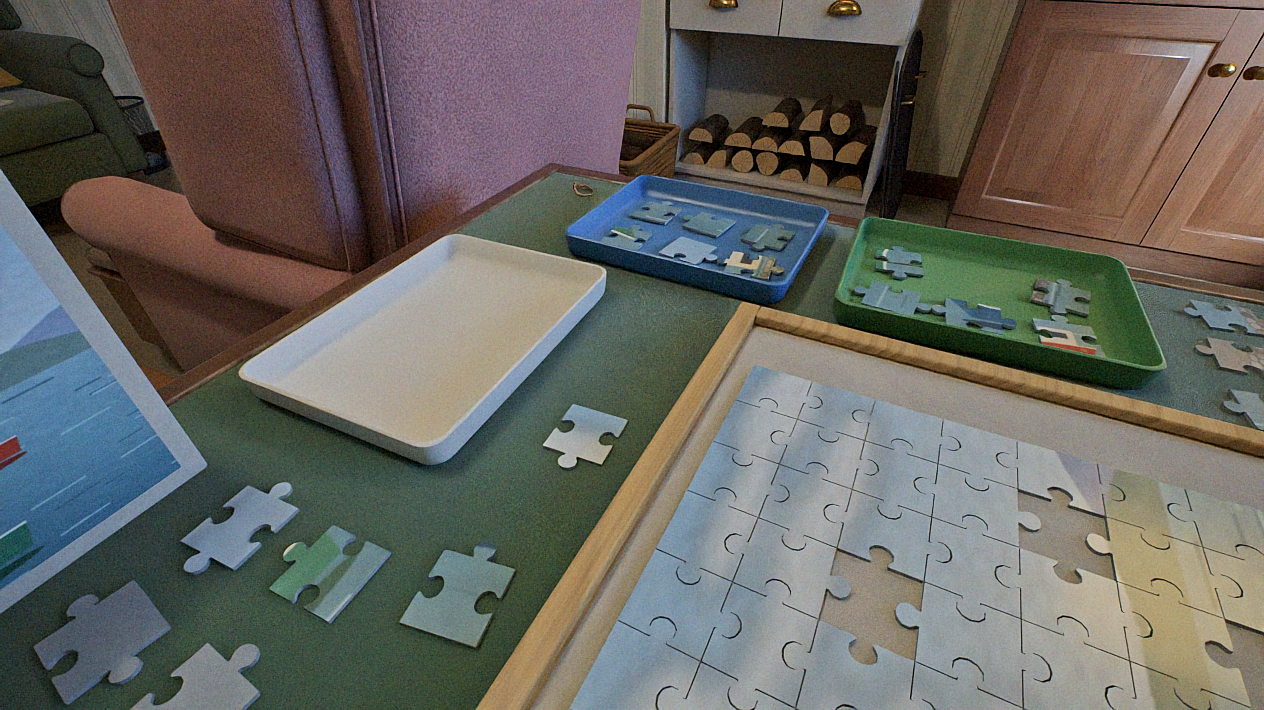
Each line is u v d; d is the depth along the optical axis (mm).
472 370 364
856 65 2178
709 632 225
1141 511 268
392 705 215
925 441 304
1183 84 1578
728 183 2326
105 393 256
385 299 424
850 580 244
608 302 431
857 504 272
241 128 612
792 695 207
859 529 262
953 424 314
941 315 409
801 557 251
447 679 222
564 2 749
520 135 794
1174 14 1509
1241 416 331
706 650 220
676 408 317
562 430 326
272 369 356
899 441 304
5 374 224
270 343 394
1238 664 216
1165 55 1561
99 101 2009
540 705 207
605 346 388
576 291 438
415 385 353
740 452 299
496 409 337
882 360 361
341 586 250
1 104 1865
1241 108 1550
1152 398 344
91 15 2502
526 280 451
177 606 246
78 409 248
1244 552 251
